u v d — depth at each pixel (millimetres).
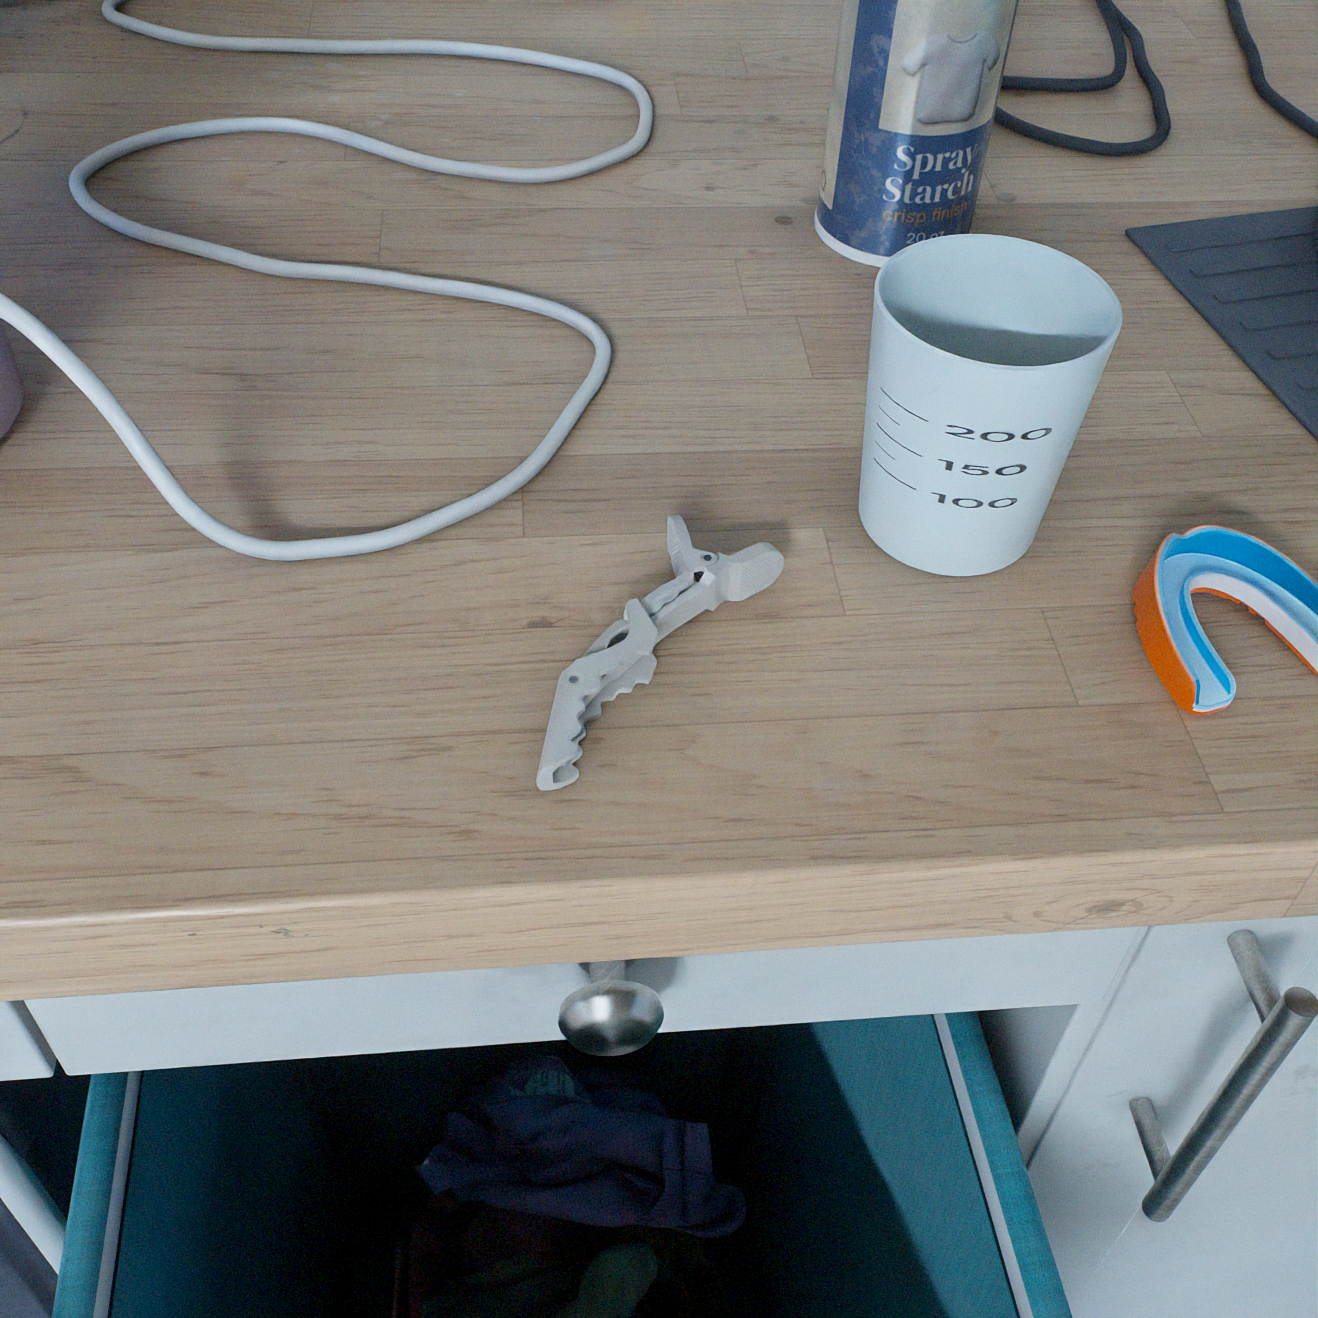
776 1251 1052
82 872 365
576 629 433
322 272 552
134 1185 541
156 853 370
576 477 482
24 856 367
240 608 432
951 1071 579
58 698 404
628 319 548
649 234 592
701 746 403
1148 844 387
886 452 432
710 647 430
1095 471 498
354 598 437
